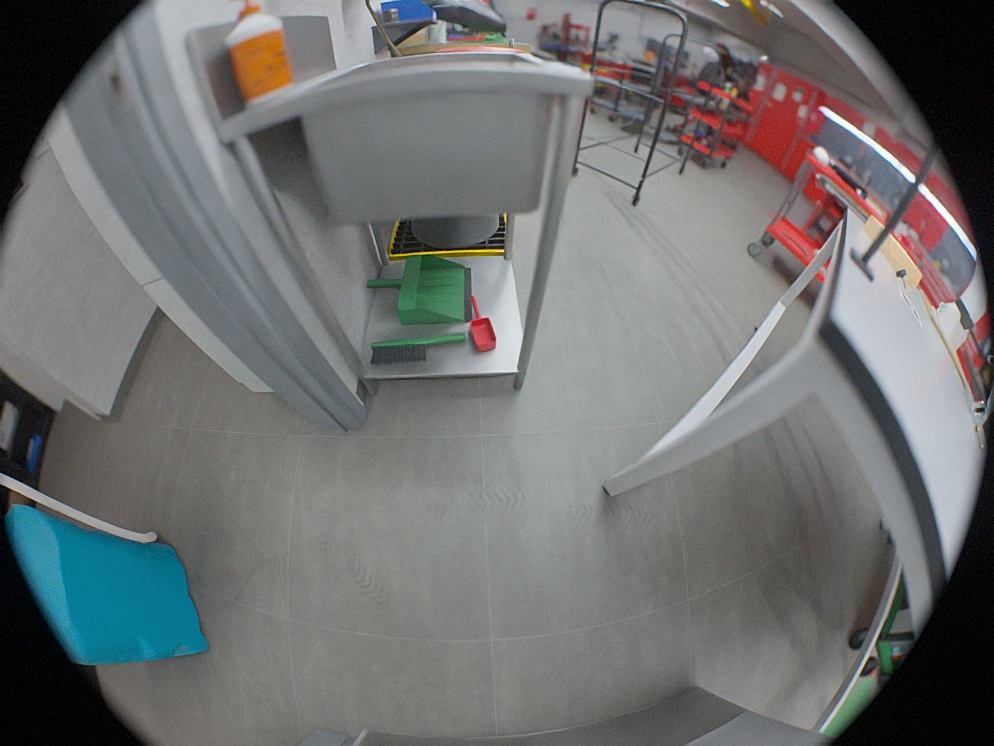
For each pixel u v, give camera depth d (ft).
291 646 1.832
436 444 2.977
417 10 2.125
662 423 3.098
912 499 0.302
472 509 2.668
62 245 1.300
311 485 2.702
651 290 4.149
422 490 2.745
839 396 0.627
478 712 1.652
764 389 0.946
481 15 2.704
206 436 2.863
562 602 2.224
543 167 1.366
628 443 2.990
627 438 3.018
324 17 1.150
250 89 0.757
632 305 3.970
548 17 12.571
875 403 0.471
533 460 2.910
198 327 2.057
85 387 2.091
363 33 1.961
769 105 9.084
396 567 2.368
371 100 0.965
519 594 2.273
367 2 1.447
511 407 3.190
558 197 1.404
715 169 7.923
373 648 1.946
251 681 1.498
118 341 2.828
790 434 2.960
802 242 4.387
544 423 3.105
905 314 0.689
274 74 0.764
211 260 1.050
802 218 7.235
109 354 2.629
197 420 2.958
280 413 3.080
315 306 1.997
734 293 4.282
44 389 2.123
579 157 6.723
